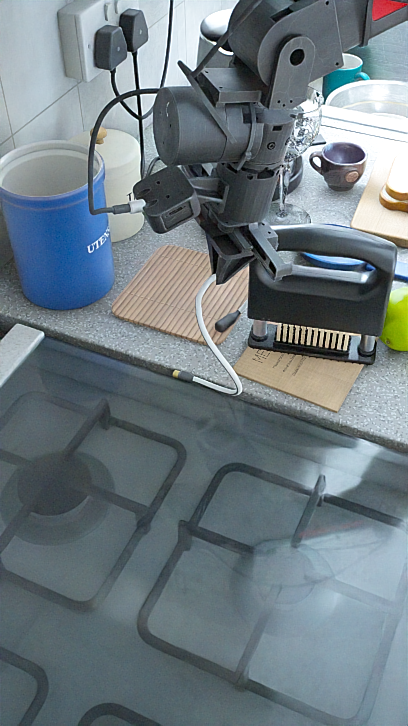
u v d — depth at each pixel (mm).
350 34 582
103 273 897
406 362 836
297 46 560
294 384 810
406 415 782
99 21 943
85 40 927
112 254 916
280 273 663
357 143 1176
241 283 930
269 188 663
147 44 1140
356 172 1042
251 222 685
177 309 897
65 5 924
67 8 918
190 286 927
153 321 882
